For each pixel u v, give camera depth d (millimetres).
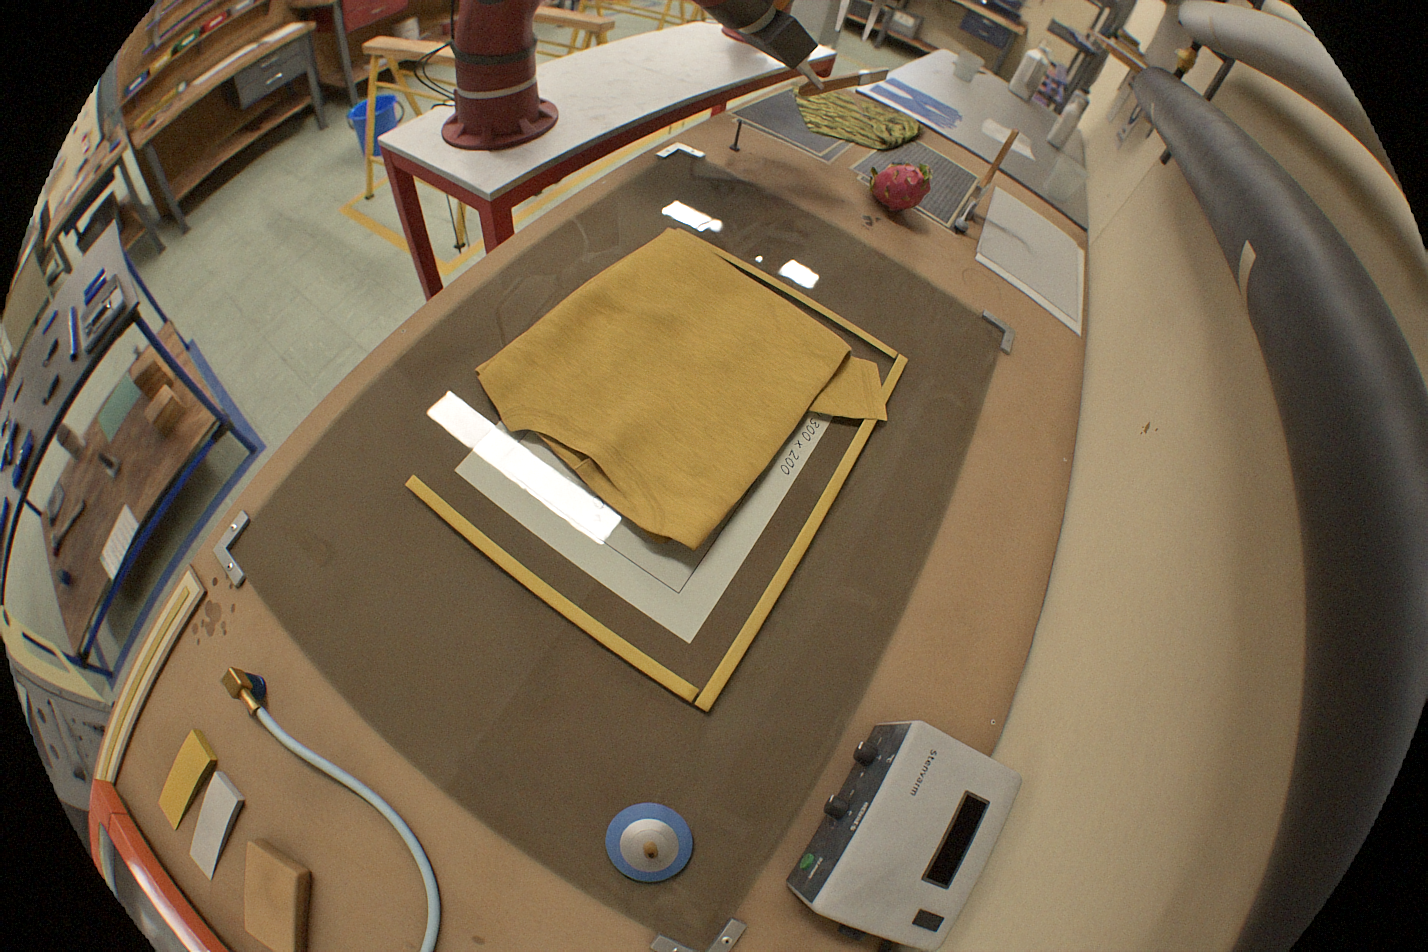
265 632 335
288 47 1421
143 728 243
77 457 823
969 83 1293
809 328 549
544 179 706
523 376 472
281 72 1504
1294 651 163
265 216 1686
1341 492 88
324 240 1661
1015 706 437
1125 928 157
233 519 367
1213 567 275
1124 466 474
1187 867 150
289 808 275
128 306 598
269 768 284
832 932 318
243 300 1467
